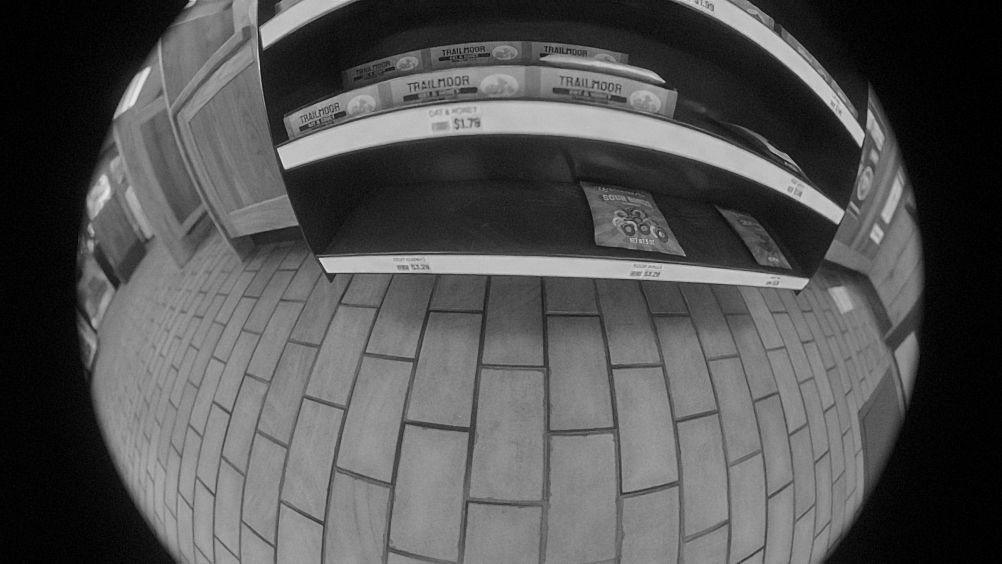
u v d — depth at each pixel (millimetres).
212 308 478
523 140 375
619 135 195
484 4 204
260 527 169
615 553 197
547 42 235
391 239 335
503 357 407
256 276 556
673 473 261
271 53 127
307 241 292
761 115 232
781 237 344
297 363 390
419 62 259
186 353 365
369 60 260
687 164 358
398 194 419
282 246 638
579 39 237
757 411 287
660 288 487
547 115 190
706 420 303
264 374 367
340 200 357
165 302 501
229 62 165
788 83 141
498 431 331
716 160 188
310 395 352
